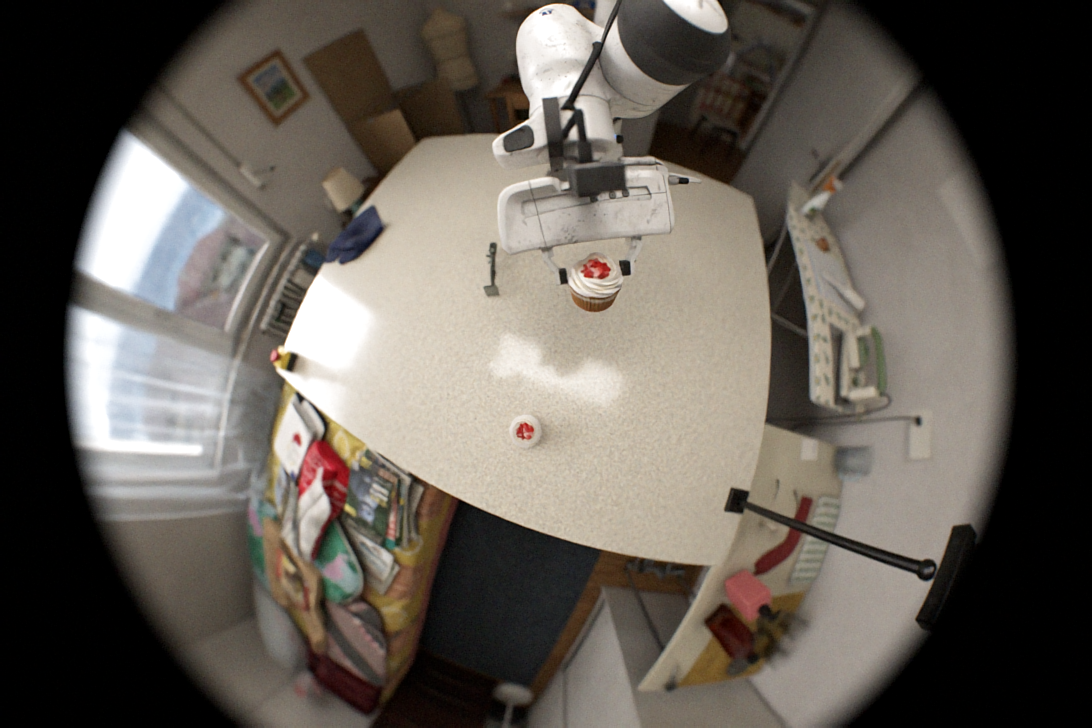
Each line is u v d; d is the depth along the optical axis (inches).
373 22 16.70
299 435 29.19
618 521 16.84
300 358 23.02
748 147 71.49
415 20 23.58
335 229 43.00
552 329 21.30
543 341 21.08
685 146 73.82
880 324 14.67
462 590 41.17
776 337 40.54
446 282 23.43
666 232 8.83
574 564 42.00
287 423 29.80
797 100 19.54
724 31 2.01
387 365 21.65
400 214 27.25
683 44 2.74
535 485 18.13
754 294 20.82
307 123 22.74
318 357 22.74
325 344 23.07
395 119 30.26
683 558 15.23
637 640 23.22
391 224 26.90
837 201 20.91
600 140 6.59
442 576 42.29
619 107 6.98
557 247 23.50
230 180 14.85
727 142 75.98
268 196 23.65
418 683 23.79
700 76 3.70
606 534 16.62
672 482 17.25
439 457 19.15
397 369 21.46
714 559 14.74
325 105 23.56
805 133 21.00
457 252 24.33
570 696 21.63
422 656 32.76
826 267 19.65
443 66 36.39
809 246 20.57
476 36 33.34
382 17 17.05
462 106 59.23
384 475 26.55
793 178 28.18
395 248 25.54
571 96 5.42
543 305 21.93
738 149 74.59
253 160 17.10
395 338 22.31
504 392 20.21
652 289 21.65
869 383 15.94
